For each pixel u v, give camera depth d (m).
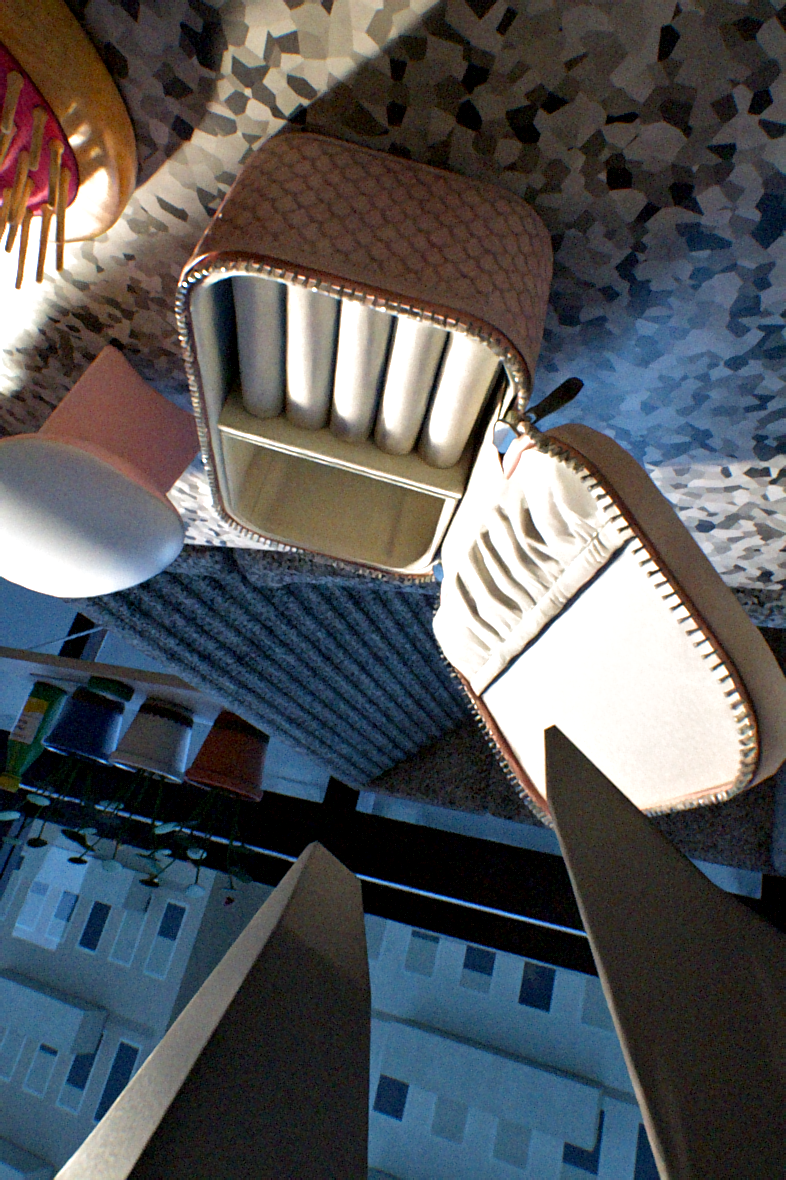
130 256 0.188
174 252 0.183
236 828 1.156
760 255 0.144
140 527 0.232
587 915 0.057
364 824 1.166
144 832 1.343
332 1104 0.081
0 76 0.134
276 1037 0.078
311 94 0.138
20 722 1.350
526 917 1.034
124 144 0.150
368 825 1.164
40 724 1.355
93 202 0.159
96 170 0.151
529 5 0.115
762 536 0.228
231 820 1.240
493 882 1.067
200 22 0.131
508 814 1.045
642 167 0.134
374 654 0.855
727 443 0.195
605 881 0.059
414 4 0.119
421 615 0.842
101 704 1.276
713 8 0.110
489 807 1.057
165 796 1.300
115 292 0.202
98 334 0.221
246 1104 0.072
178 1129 0.065
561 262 0.157
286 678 0.808
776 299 0.152
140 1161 0.061
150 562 0.246
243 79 0.138
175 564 0.468
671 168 0.133
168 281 0.193
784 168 0.128
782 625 0.340
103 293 0.204
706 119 0.124
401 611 0.812
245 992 0.077
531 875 1.056
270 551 0.431
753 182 0.131
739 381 0.174
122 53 0.139
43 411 0.272
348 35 0.126
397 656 0.879
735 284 0.151
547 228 0.151
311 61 0.132
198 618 0.680
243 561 0.448
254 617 0.712
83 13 0.134
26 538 0.236
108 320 0.214
